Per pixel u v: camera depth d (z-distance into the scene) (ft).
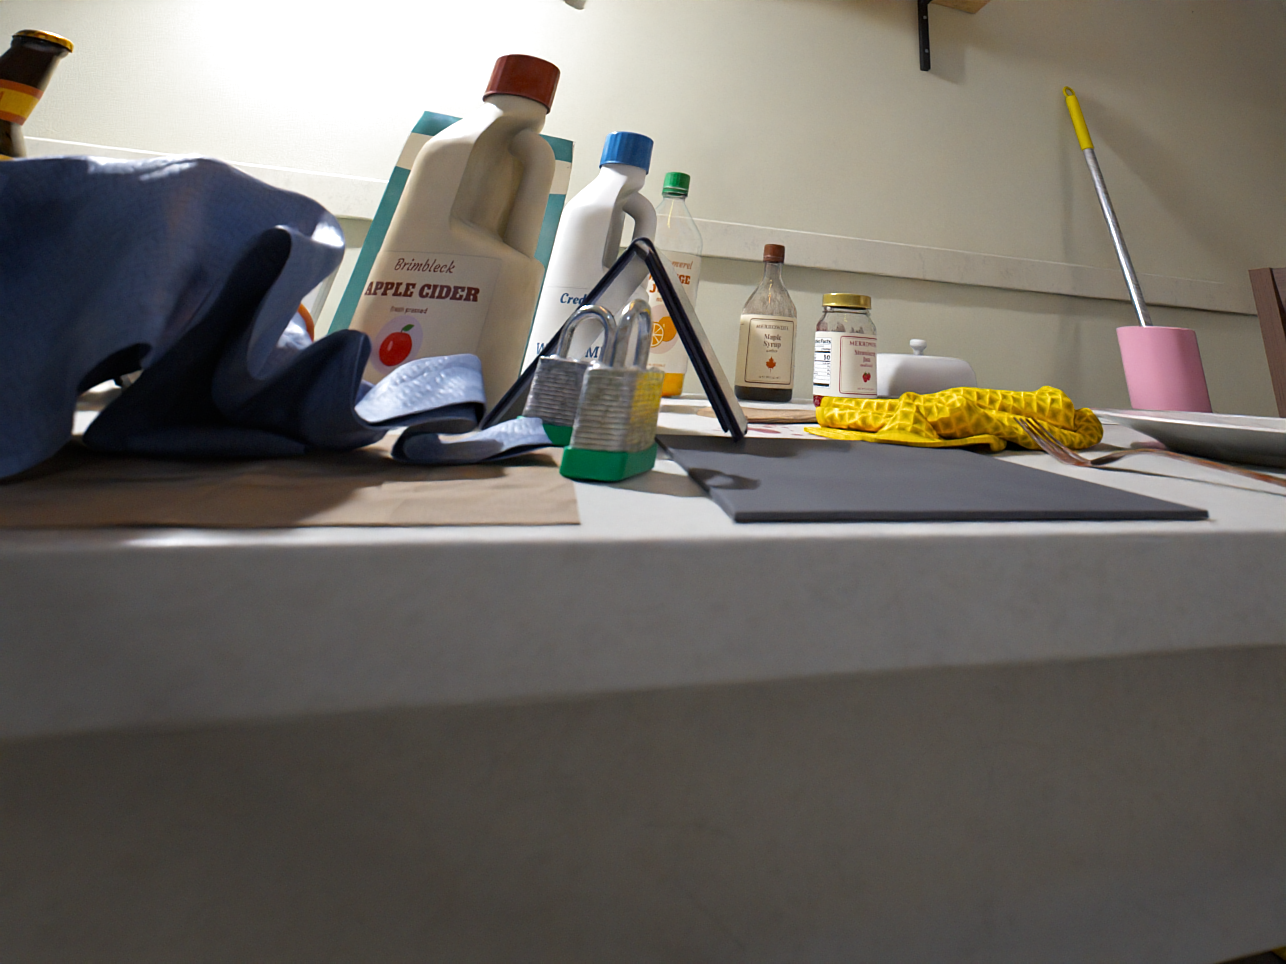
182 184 0.683
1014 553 0.611
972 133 4.089
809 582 0.547
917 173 3.815
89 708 0.396
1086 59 4.760
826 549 0.563
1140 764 0.671
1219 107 5.001
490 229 1.599
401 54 3.160
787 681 0.514
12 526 0.442
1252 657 0.759
